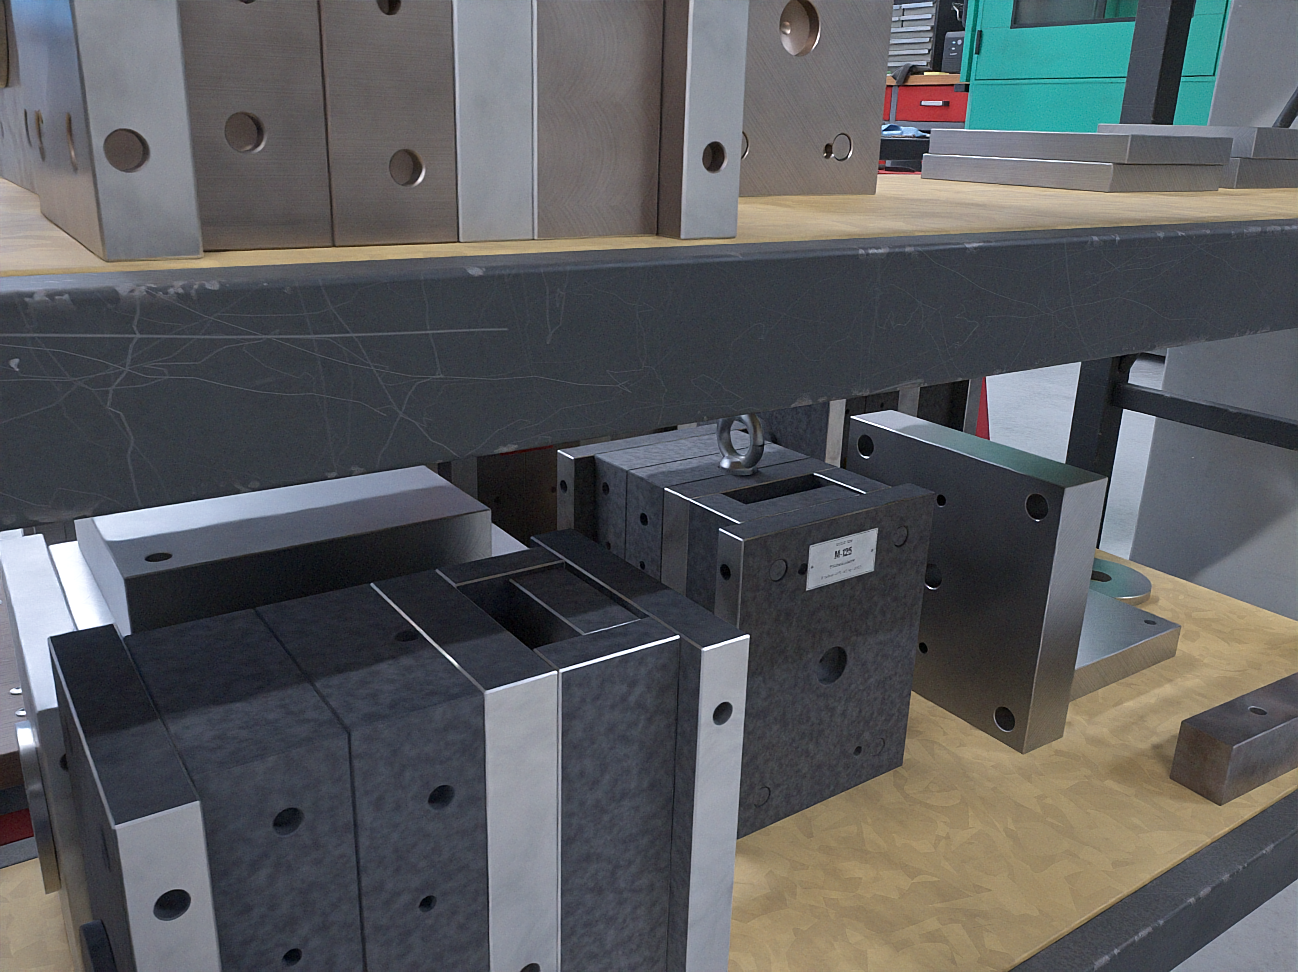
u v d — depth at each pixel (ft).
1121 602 3.812
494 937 1.522
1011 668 3.055
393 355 1.015
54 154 1.153
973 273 1.453
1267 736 2.887
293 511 2.043
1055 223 1.734
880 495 2.705
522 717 1.440
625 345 1.162
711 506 2.590
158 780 1.190
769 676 2.564
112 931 1.345
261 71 1.041
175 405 0.916
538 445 1.137
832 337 1.336
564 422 1.145
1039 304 1.554
